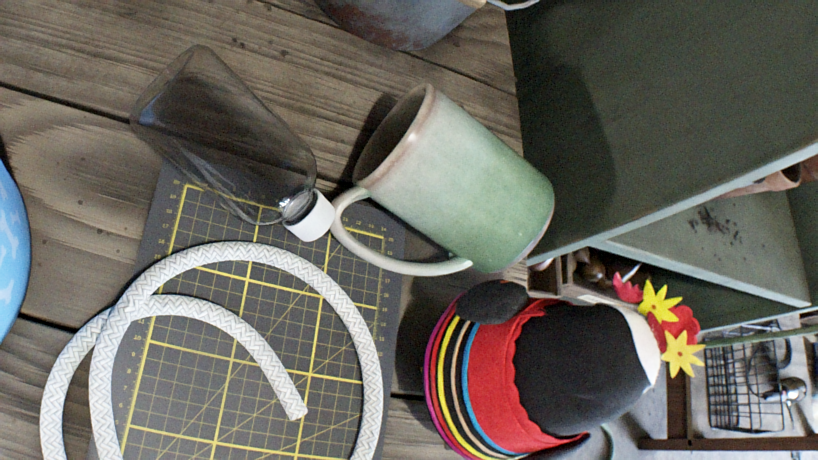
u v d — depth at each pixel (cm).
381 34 41.0
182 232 31.6
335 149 37.2
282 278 31.8
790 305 46.7
